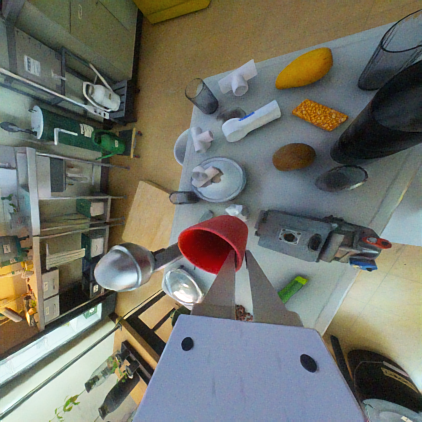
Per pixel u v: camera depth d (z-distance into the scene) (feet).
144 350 2.377
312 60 0.942
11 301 6.052
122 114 5.455
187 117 4.612
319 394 0.172
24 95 4.677
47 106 5.139
